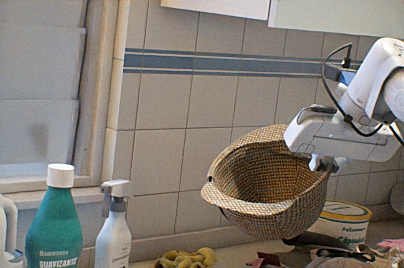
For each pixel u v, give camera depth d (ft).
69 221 5.038
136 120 5.951
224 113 6.545
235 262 6.424
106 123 5.928
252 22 6.553
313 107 4.400
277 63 6.846
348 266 5.075
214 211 6.695
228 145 6.650
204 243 6.613
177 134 6.249
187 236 6.466
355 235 6.857
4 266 4.644
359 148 4.640
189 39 6.138
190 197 6.477
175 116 6.198
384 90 4.203
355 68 7.580
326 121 4.437
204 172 6.527
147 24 5.842
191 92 6.260
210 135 6.489
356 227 6.840
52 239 4.971
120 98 5.812
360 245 6.269
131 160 5.994
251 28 6.559
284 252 6.791
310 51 7.104
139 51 5.840
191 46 6.166
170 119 6.171
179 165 6.328
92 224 5.869
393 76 4.151
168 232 6.392
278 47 6.818
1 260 4.618
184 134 6.298
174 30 6.022
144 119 5.999
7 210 4.743
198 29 6.179
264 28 6.659
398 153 8.352
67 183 4.981
